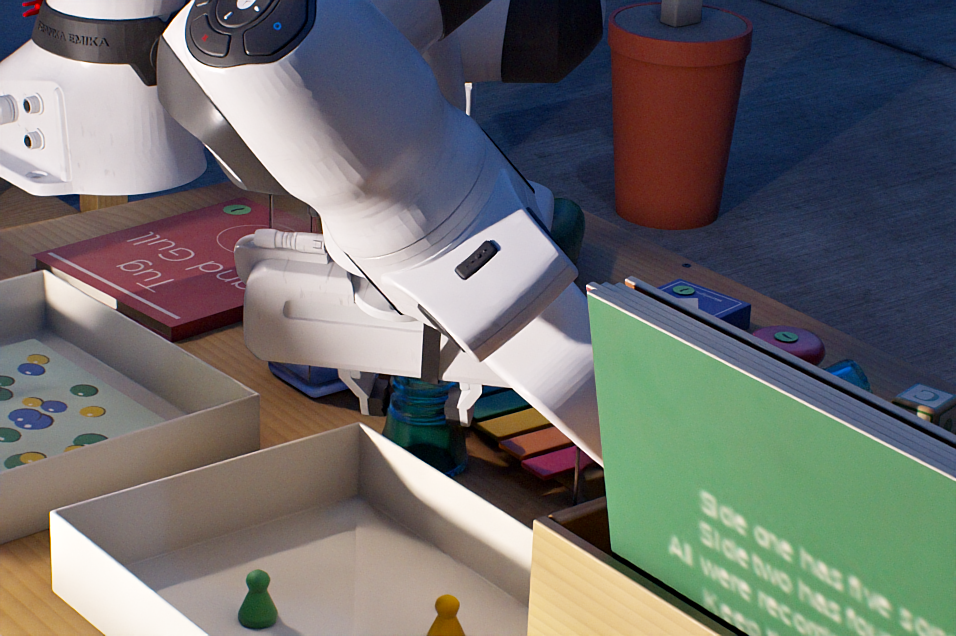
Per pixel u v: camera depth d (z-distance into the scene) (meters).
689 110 3.939
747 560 0.997
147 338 1.638
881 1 5.339
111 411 1.606
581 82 4.735
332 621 1.387
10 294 1.711
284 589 1.417
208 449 1.540
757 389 0.947
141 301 1.768
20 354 1.682
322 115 1.102
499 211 1.155
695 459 0.999
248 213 1.936
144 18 1.960
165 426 1.512
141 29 1.956
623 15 4.013
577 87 4.706
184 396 1.620
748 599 1.007
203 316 1.748
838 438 0.918
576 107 4.596
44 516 1.472
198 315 1.749
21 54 2.024
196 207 1.977
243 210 1.940
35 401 1.615
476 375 1.486
